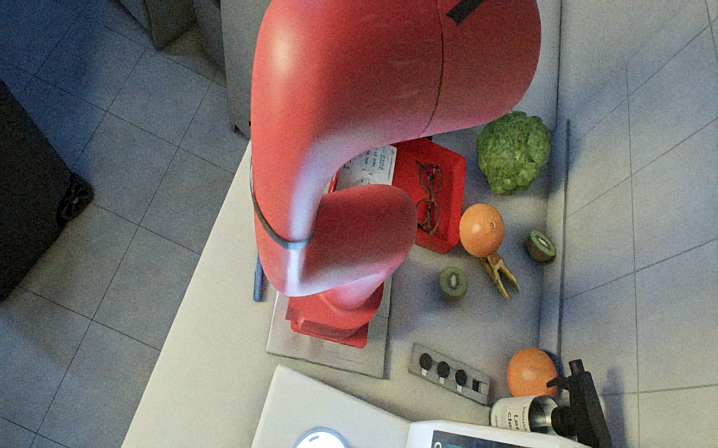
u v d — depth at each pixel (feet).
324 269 1.157
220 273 1.991
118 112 5.224
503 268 2.367
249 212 2.133
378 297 1.859
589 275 2.119
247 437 1.789
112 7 5.709
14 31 5.206
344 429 1.677
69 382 4.133
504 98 0.716
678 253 1.634
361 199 1.224
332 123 0.601
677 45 1.979
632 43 2.384
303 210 0.767
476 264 2.396
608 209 2.129
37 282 4.350
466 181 2.579
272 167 0.706
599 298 1.998
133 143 5.142
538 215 2.646
